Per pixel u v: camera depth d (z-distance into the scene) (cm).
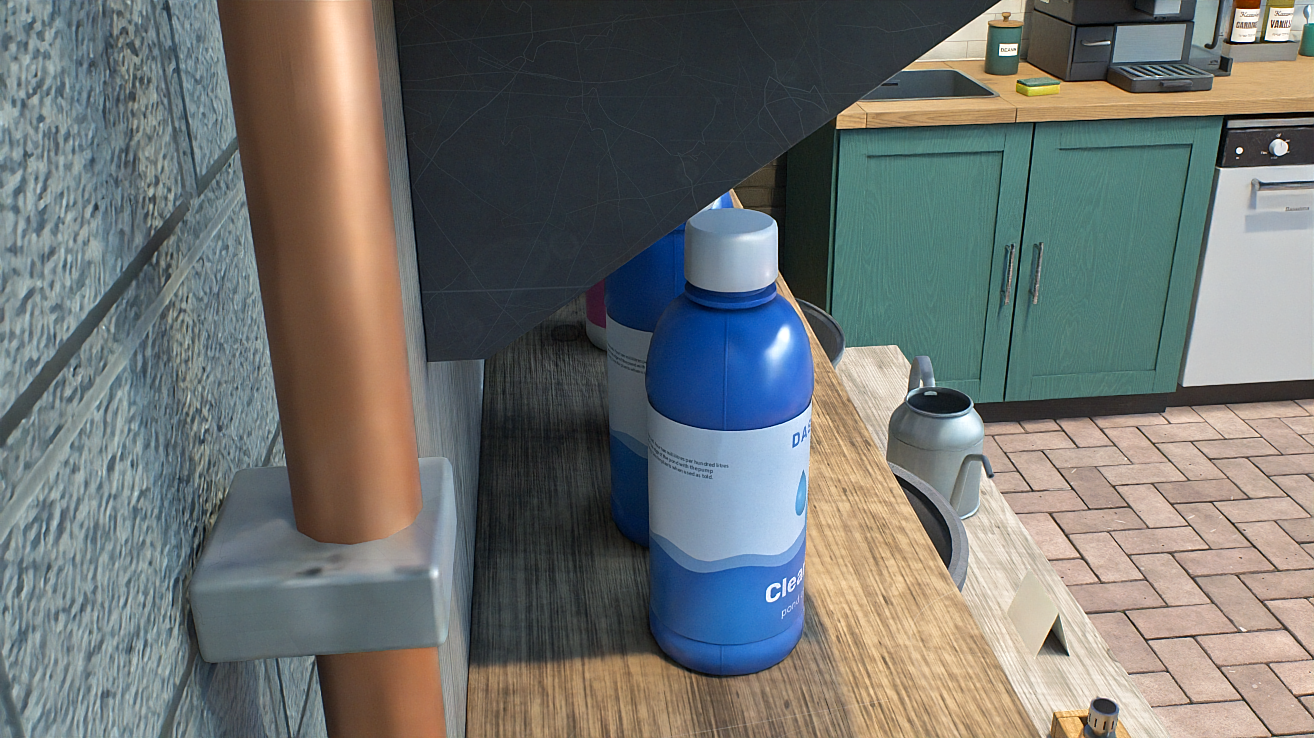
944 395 164.8
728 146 39.4
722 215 47.3
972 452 158.3
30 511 14.7
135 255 19.0
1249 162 327.6
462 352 41.3
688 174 39.6
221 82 24.8
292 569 20.2
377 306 19.6
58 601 15.3
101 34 18.0
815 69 38.7
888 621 54.9
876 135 314.2
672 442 47.9
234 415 24.5
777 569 49.8
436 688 23.2
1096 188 326.8
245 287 25.9
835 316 333.3
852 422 72.4
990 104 315.8
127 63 19.1
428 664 22.7
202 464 22.0
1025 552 154.6
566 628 54.7
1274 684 252.2
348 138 18.4
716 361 45.9
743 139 39.3
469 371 64.6
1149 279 339.1
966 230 327.9
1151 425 356.4
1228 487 323.6
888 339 338.5
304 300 19.1
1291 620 271.5
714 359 46.0
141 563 18.5
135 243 19.0
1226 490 322.2
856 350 211.7
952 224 326.9
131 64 19.3
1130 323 344.0
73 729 15.6
